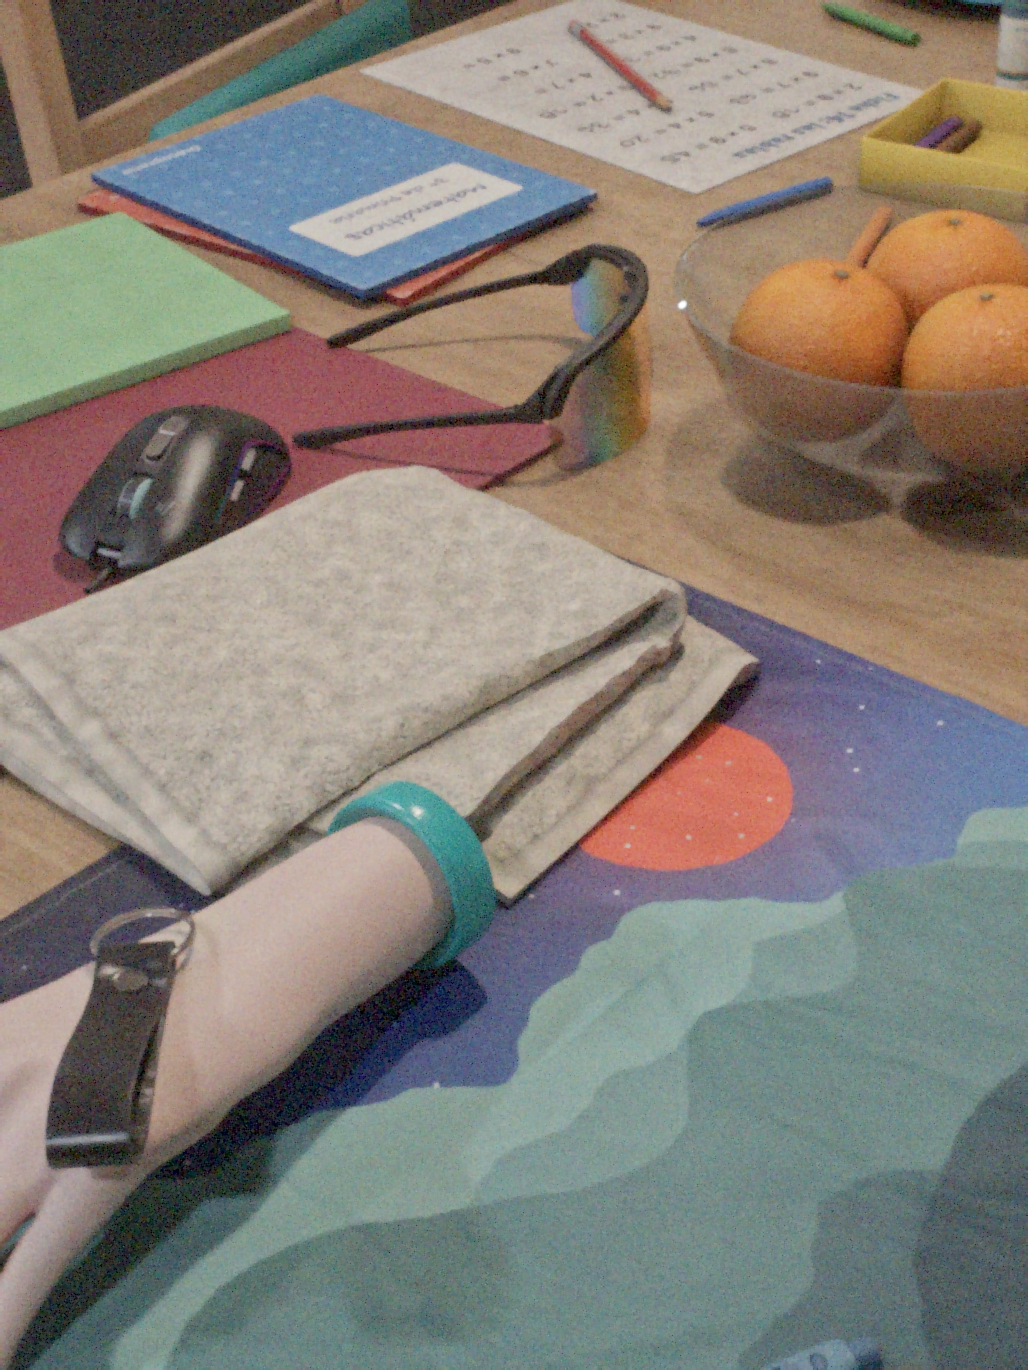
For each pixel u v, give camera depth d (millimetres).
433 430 986
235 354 1056
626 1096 646
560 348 1059
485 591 817
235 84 1576
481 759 741
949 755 778
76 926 718
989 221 937
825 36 1422
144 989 599
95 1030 575
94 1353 576
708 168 1240
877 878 724
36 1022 600
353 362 1045
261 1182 622
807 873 727
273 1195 617
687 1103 643
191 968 617
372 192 1199
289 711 757
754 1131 633
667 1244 600
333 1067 660
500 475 951
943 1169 619
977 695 809
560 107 1328
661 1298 585
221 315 1069
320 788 726
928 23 1437
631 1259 596
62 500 944
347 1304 586
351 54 1675
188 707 765
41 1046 590
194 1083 591
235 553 845
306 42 1647
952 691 812
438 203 1183
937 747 781
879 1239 599
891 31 1408
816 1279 588
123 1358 574
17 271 1121
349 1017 678
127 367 1026
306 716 755
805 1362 550
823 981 684
